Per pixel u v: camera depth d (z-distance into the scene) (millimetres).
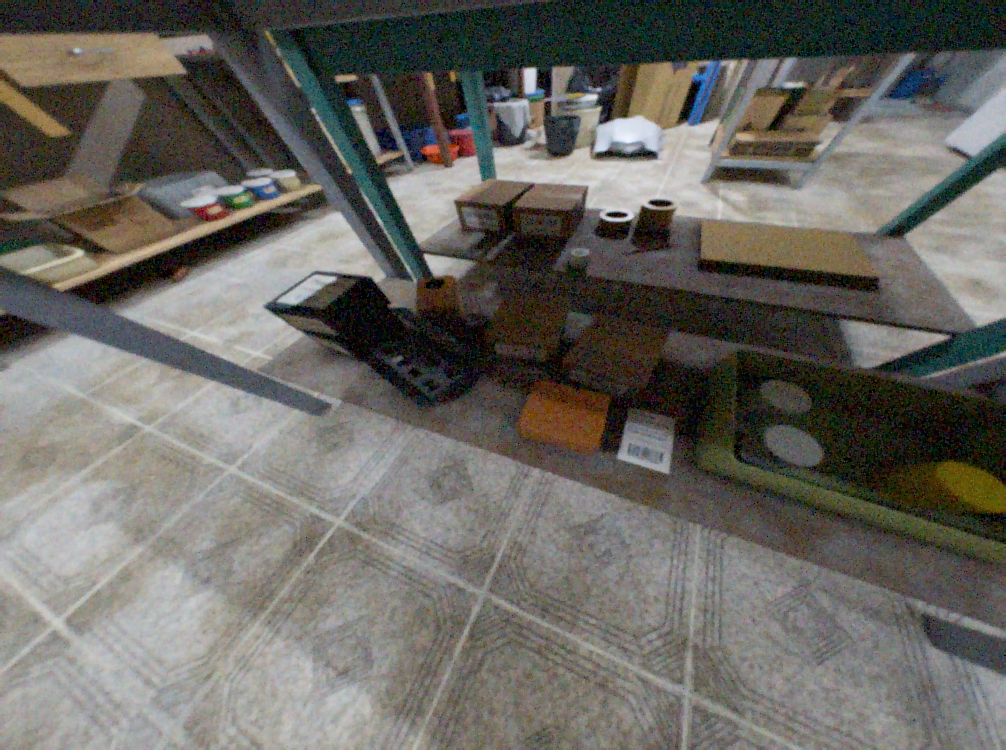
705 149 2224
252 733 396
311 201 1832
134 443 710
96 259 1057
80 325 354
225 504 602
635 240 898
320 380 570
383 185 703
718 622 449
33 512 609
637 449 445
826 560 344
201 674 437
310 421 730
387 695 414
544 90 3021
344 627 465
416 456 655
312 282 523
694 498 396
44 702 424
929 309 628
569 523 550
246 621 475
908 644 425
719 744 372
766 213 1419
